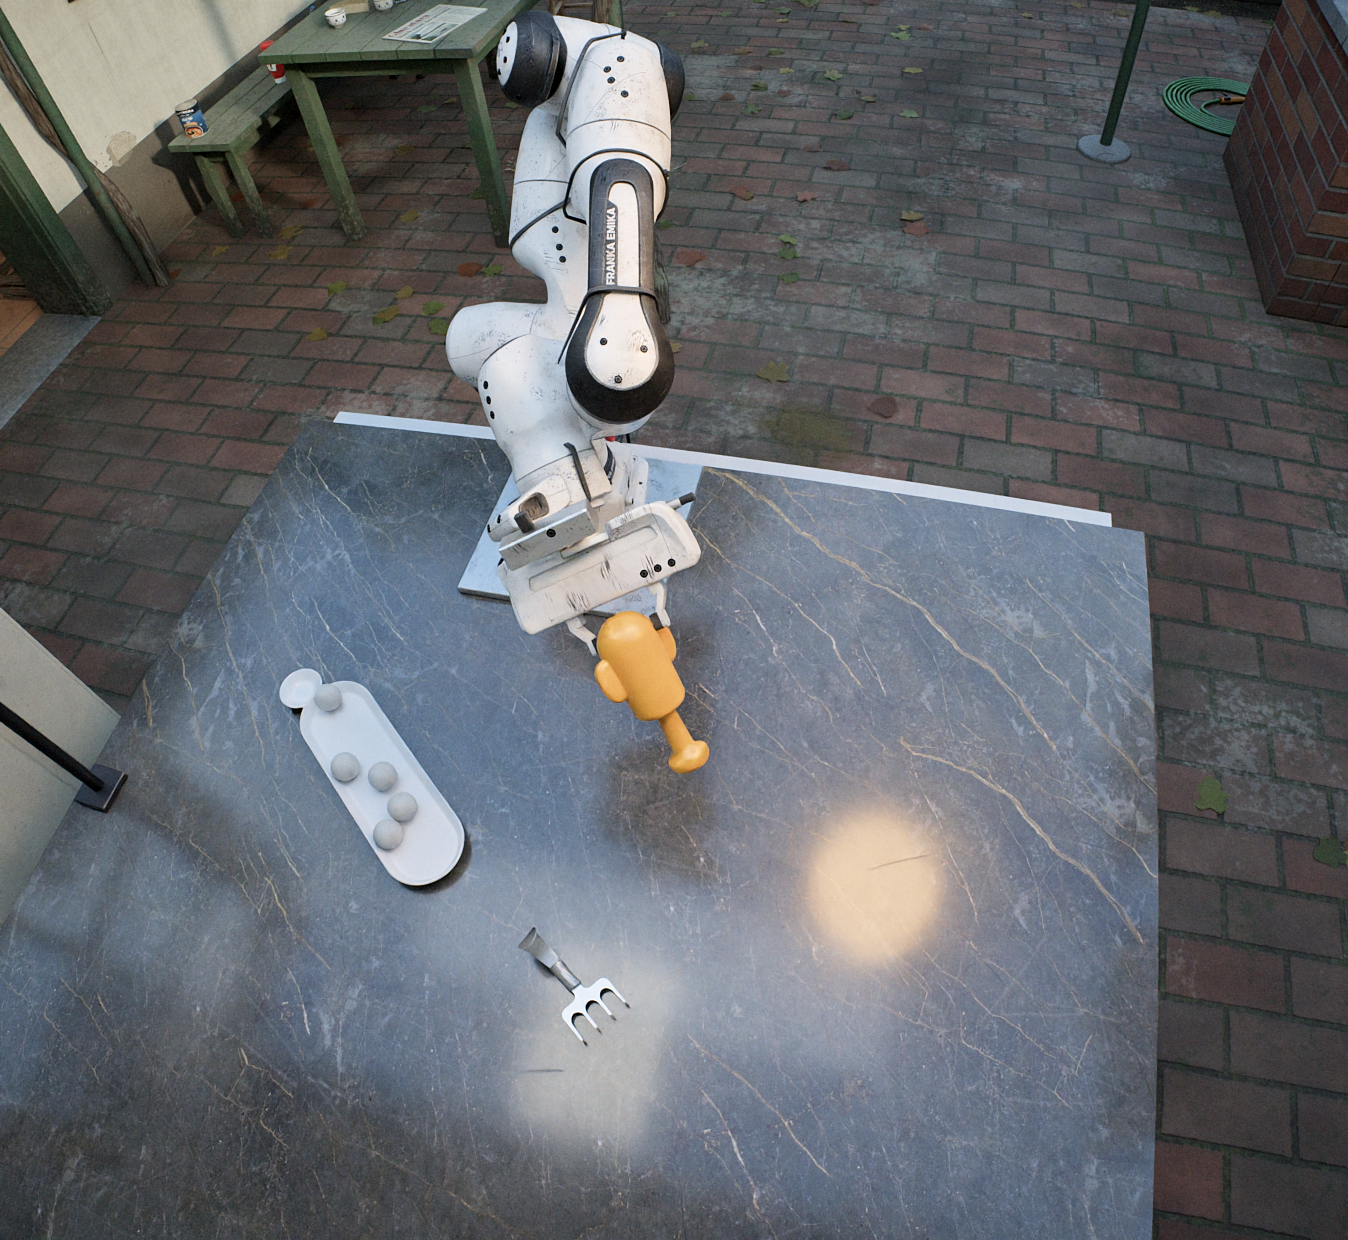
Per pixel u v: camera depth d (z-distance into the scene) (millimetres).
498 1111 933
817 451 2458
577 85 859
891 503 1377
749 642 1252
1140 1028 930
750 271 2955
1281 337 2641
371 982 1020
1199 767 1861
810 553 1332
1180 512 2261
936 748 1142
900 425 2496
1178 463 2358
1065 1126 882
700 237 3092
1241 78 3699
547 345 879
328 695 1202
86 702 1582
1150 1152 859
